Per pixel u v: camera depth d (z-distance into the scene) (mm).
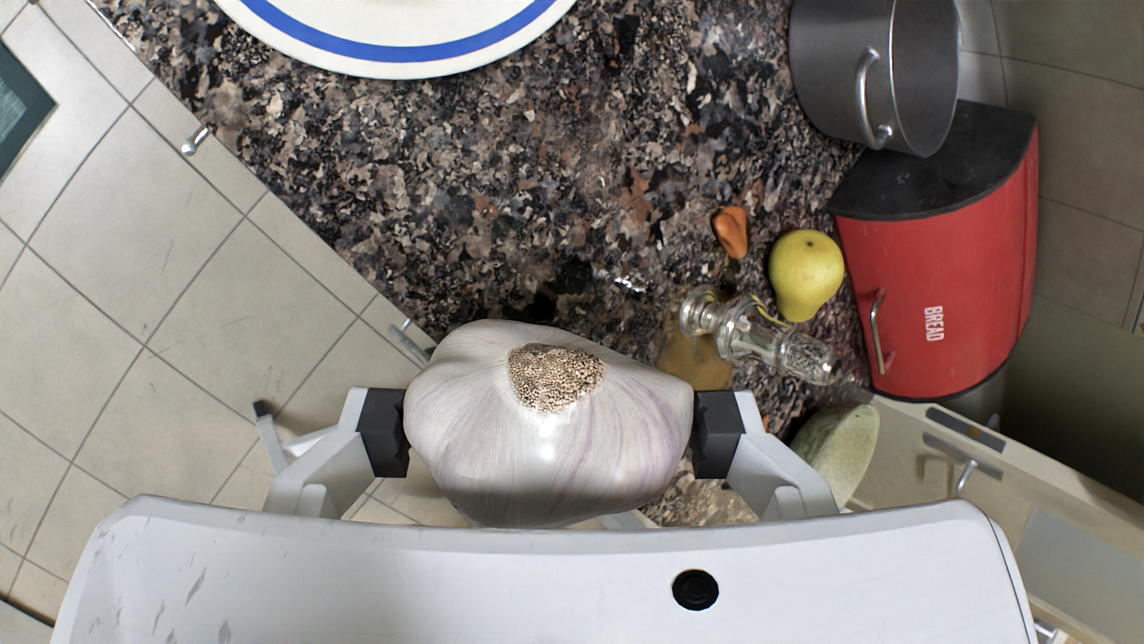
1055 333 712
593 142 358
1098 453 790
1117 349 606
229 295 1042
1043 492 710
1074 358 706
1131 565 623
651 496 134
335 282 1169
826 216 539
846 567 97
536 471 131
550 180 350
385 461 141
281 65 240
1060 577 890
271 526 102
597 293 401
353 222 290
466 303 346
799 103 462
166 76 208
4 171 674
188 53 211
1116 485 790
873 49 359
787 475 125
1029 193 479
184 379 1030
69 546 930
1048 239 594
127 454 987
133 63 776
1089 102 402
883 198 494
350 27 238
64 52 680
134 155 840
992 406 1006
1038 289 673
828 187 526
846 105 416
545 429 132
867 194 508
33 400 826
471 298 346
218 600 88
